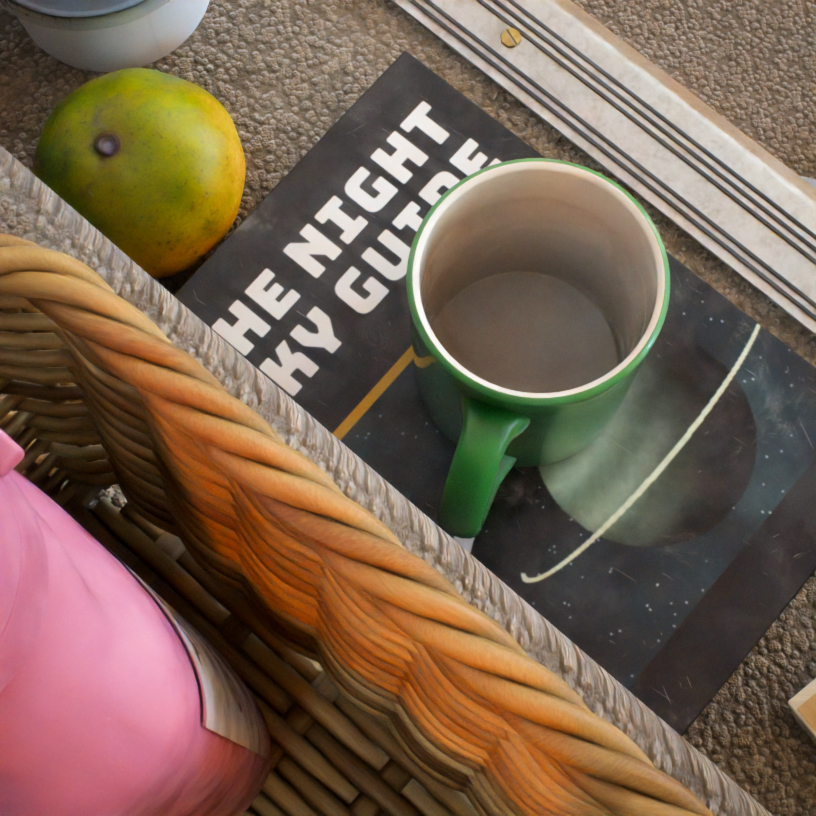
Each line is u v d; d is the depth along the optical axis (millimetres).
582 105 632
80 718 223
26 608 199
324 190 598
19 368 328
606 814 284
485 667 264
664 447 571
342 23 649
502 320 577
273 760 381
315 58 645
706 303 585
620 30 859
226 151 582
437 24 643
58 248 421
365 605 288
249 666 385
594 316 577
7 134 639
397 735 377
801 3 862
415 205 596
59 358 319
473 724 297
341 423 575
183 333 417
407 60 612
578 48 638
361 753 381
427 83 609
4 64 647
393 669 322
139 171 566
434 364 491
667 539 563
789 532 563
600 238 528
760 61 853
